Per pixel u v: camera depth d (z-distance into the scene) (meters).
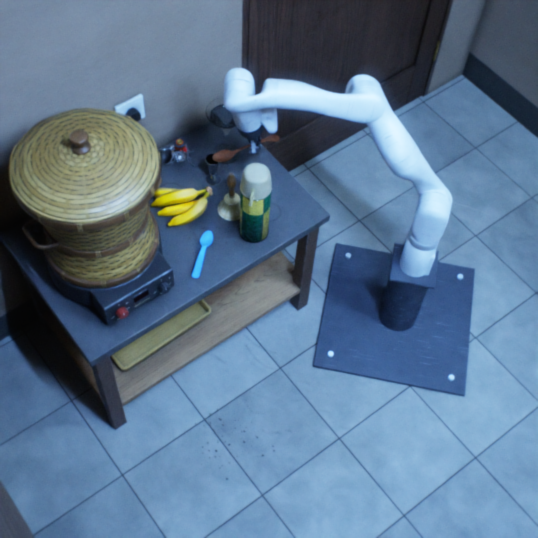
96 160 1.885
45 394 2.640
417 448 2.595
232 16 2.325
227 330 2.631
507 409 2.678
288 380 2.701
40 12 1.903
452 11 3.066
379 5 2.765
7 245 2.314
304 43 2.651
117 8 2.040
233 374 2.704
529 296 2.911
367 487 2.522
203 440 2.580
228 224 2.383
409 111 3.359
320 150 3.187
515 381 2.732
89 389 2.658
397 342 2.776
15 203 2.308
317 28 2.638
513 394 2.707
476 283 2.931
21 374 2.673
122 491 2.484
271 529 2.442
